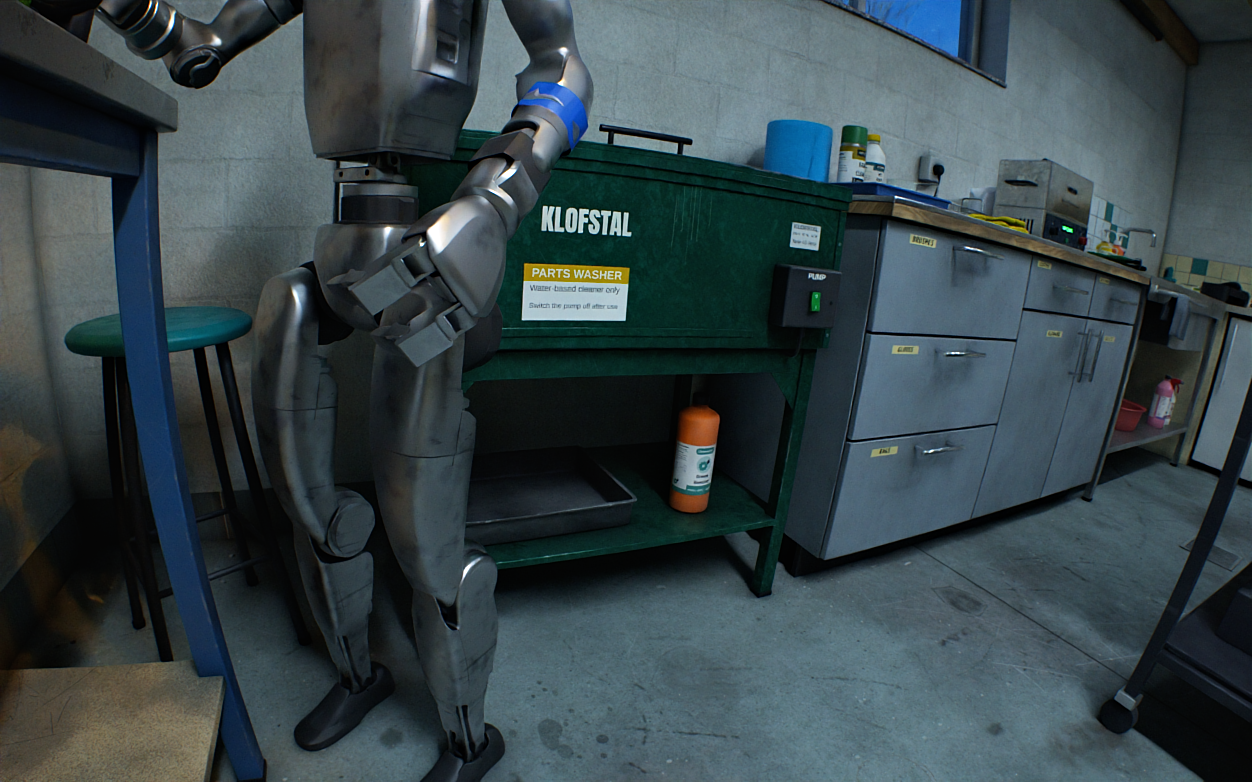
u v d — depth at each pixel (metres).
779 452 1.222
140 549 0.744
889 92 1.688
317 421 0.686
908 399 1.248
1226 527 1.739
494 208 0.444
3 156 0.237
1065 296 1.434
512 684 0.986
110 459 0.835
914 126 1.770
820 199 1.020
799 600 1.302
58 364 1.023
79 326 0.712
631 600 1.269
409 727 0.857
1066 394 1.592
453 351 0.546
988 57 1.937
